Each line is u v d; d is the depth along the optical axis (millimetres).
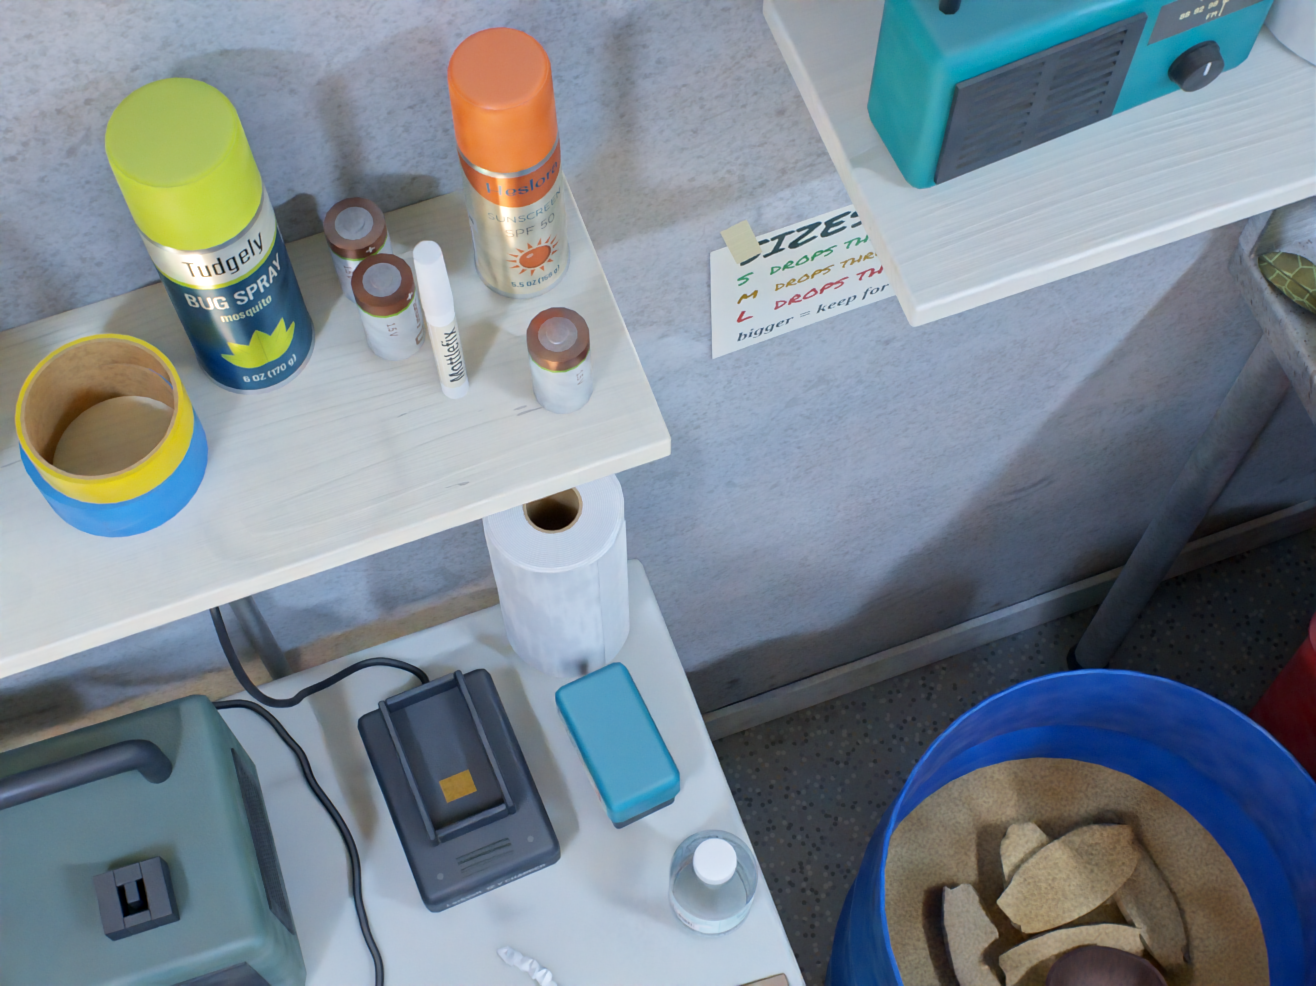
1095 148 983
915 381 1569
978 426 1708
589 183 1136
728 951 1445
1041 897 1800
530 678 1533
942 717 2287
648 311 1302
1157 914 1816
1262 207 983
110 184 980
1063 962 1767
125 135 870
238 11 900
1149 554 1960
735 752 2271
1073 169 978
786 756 2269
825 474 1680
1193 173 977
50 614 991
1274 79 1000
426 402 1039
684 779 1499
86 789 1308
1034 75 906
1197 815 1860
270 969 1324
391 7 936
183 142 868
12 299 1037
